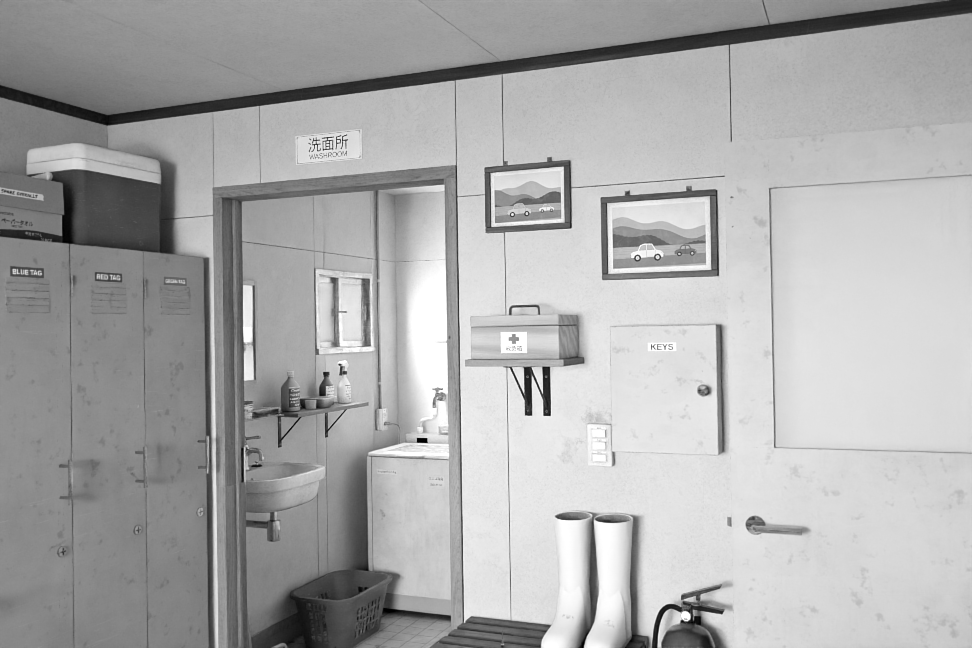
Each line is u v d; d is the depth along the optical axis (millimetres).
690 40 2588
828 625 2275
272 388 4351
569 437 2726
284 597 4408
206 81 2980
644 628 2638
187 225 3273
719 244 2562
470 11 2365
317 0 2269
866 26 2415
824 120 2459
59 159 2872
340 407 4558
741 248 2353
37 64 2764
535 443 2767
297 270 4566
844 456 2264
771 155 2328
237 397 3248
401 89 2947
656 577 2625
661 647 2496
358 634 4512
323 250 4795
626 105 2666
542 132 2764
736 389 2355
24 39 2530
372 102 2987
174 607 3012
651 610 2630
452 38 2582
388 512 4848
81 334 2672
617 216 2664
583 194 2713
